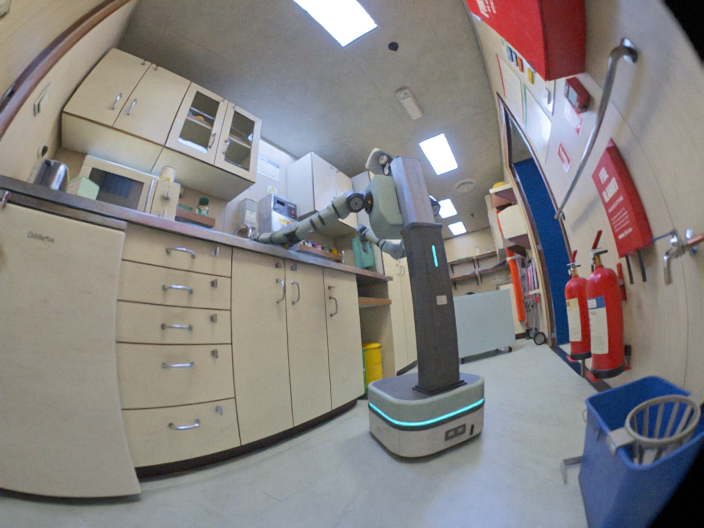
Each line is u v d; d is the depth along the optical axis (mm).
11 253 258
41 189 370
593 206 561
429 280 849
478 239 4665
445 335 795
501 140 1931
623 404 195
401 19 972
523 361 1474
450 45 1098
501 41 695
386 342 1910
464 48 1094
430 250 884
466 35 988
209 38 1019
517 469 378
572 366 924
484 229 4595
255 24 992
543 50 292
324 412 1081
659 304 188
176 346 664
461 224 4307
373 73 1418
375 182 1089
